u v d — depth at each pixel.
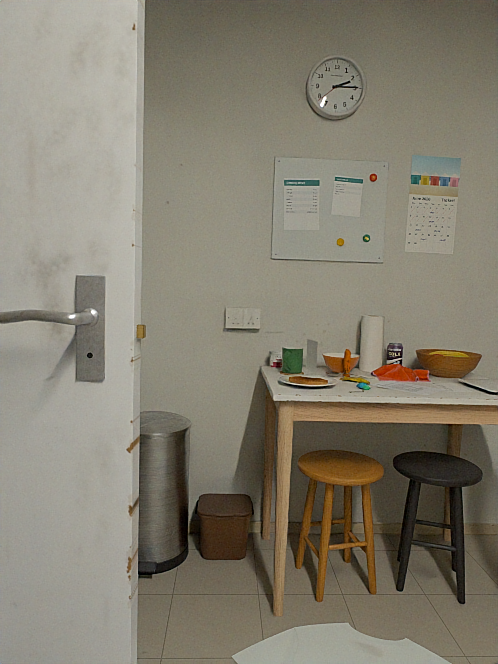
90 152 0.686
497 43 2.036
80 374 0.710
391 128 2.047
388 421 1.576
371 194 2.058
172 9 1.962
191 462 2.137
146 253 2.045
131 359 0.710
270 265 2.075
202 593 1.728
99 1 0.667
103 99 0.678
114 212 0.692
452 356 1.849
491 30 2.030
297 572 1.877
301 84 2.013
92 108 0.680
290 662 1.407
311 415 1.562
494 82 2.050
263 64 1.998
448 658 1.456
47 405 0.721
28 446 0.728
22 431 0.726
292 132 2.029
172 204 2.032
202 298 2.074
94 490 0.730
